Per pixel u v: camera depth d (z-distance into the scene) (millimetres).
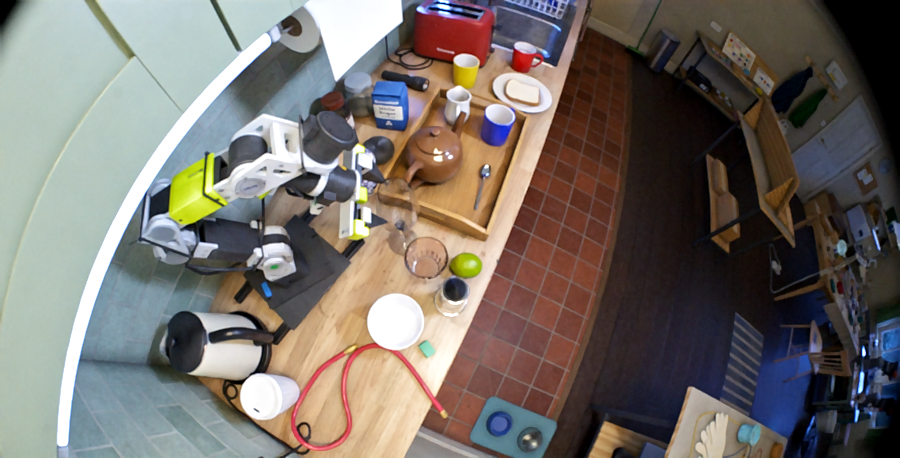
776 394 1295
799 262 1612
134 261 398
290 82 581
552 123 1904
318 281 654
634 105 2006
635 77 2131
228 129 494
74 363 137
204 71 156
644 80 2129
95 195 117
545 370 1491
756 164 999
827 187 1236
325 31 314
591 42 2261
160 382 475
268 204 743
